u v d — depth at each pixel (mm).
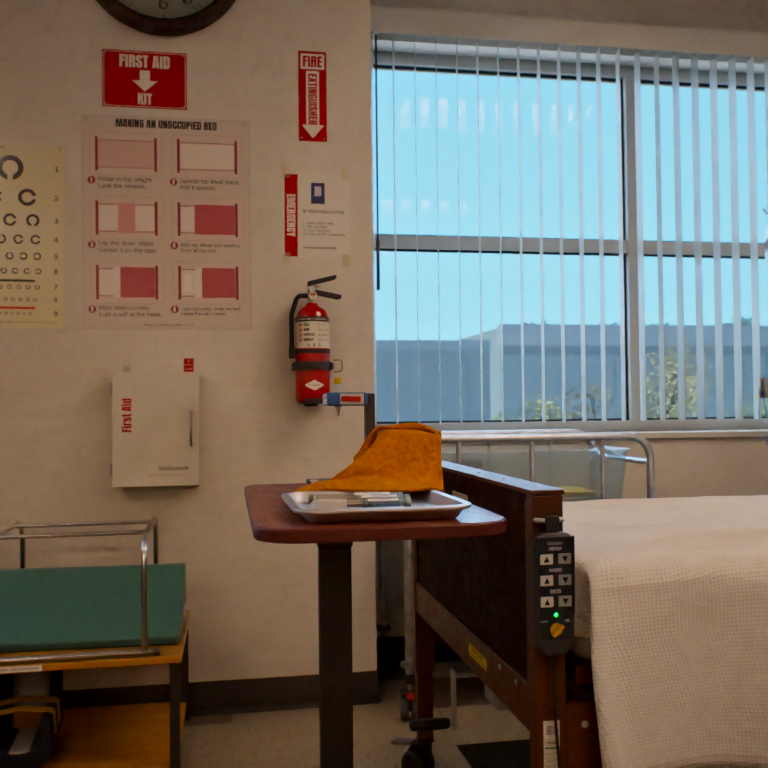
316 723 2651
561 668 1372
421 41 3337
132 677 2707
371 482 1613
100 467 2707
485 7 3385
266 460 2796
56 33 2720
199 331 2771
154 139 2761
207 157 2789
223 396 2778
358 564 2838
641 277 3408
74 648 2286
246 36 2822
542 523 1368
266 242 2815
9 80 2692
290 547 2802
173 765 2211
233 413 2782
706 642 1413
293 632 2796
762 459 3537
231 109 2807
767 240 3077
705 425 3606
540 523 1373
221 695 2748
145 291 2744
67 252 2708
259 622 2778
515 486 1447
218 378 2777
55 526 2517
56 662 2171
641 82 3627
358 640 2831
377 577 3251
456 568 1856
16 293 2677
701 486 3487
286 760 2375
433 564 2063
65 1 2727
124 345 2730
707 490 3491
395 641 3252
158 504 2734
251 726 2632
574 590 1347
